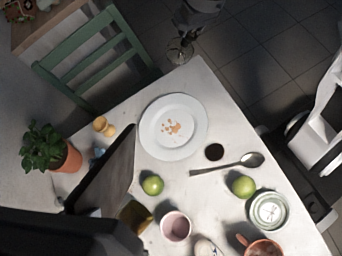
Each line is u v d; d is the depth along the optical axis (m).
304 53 1.466
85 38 0.897
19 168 0.689
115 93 1.478
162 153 0.694
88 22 0.856
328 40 1.440
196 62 0.783
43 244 0.117
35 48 1.002
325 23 1.487
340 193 0.996
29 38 0.949
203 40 1.743
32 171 0.742
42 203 0.703
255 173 0.613
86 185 0.201
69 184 0.776
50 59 0.883
